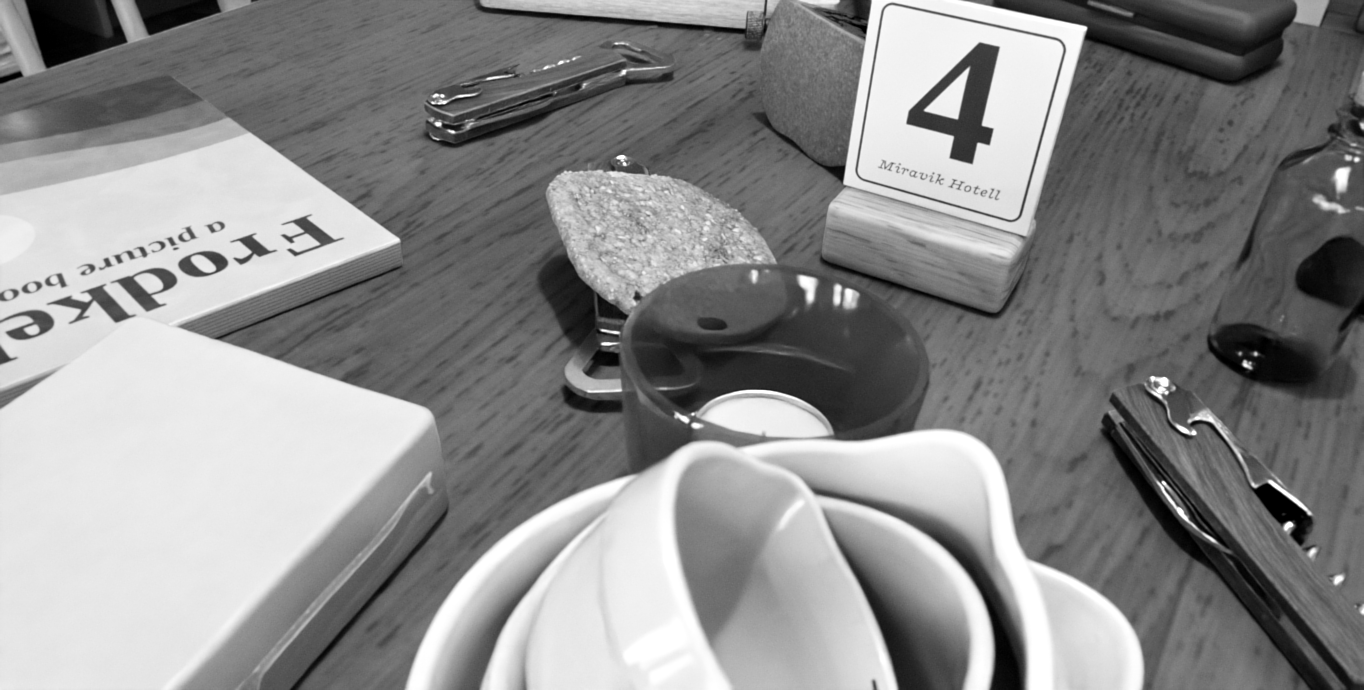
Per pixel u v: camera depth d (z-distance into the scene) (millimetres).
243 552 242
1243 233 452
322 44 570
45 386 287
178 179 422
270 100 512
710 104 531
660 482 158
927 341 379
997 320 391
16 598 231
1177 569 298
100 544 244
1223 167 501
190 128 458
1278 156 514
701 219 406
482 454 322
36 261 371
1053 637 156
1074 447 337
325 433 275
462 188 452
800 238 432
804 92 482
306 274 374
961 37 363
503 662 172
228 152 442
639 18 610
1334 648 260
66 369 293
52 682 214
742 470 184
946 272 392
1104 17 617
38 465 264
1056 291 409
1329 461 337
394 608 274
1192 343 385
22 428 274
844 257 410
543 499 308
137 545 244
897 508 193
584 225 370
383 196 443
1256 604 283
